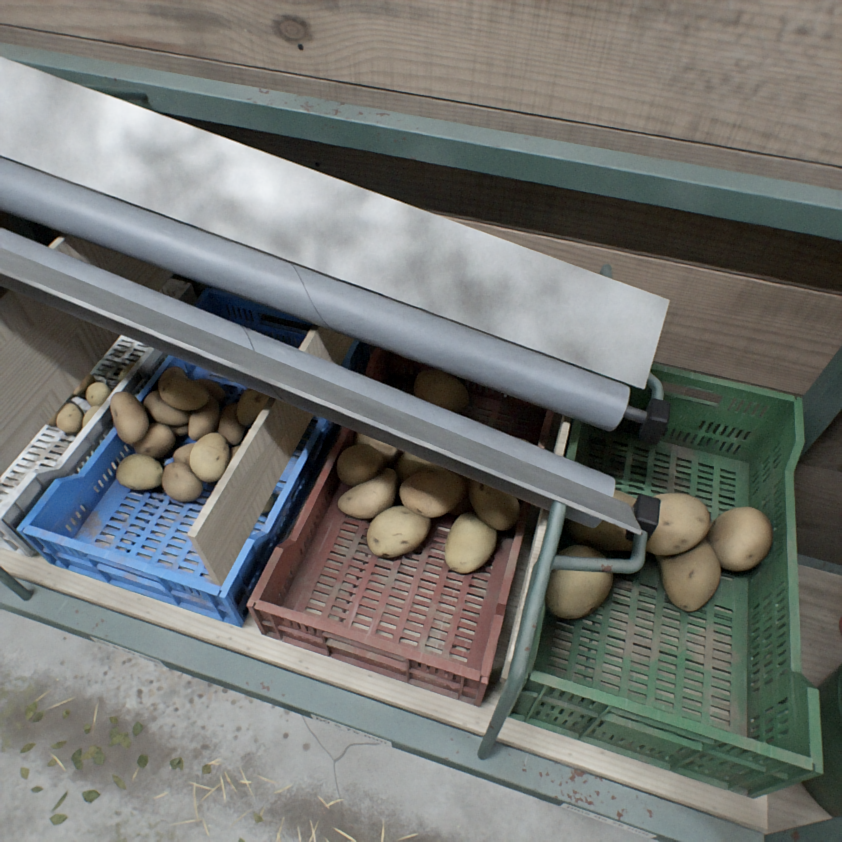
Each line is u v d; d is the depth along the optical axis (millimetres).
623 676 835
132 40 909
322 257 763
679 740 692
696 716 807
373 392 687
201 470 947
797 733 677
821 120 725
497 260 753
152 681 1266
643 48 724
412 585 906
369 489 931
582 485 666
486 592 901
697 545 869
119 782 1158
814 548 1305
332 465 946
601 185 788
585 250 942
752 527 843
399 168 934
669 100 757
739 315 947
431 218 750
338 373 692
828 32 662
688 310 967
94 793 1147
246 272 756
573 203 892
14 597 919
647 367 760
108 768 1173
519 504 988
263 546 894
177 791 1153
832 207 726
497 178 899
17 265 627
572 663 844
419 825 1128
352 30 806
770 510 903
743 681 834
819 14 653
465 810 1143
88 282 694
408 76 829
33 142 762
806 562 1270
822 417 957
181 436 1055
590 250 940
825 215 734
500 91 808
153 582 853
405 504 919
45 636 1317
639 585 911
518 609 683
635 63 738
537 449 692
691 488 1010
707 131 770
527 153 786
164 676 1273
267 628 859
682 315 977
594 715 713
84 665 1283
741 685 830
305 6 801
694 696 821
